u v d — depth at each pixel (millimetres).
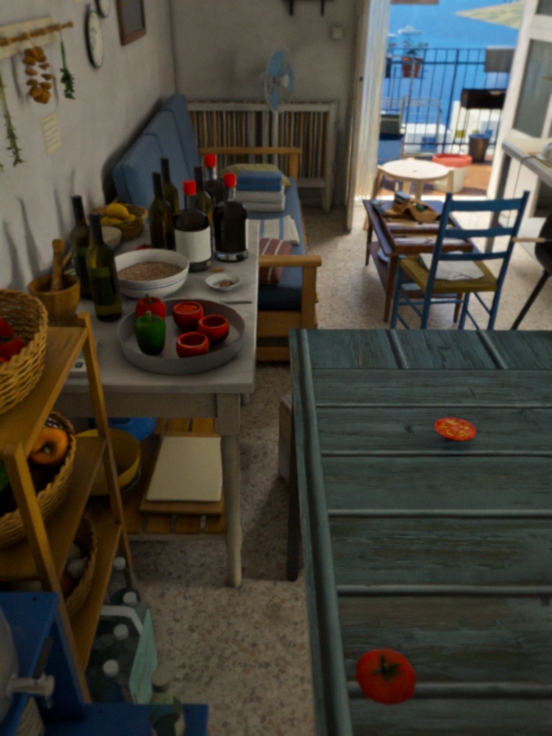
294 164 4320
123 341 1610
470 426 1151
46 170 1924
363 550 934
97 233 1590
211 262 2068
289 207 3771
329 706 738
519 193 4659
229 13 4364
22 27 1691
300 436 1166
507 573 899
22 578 1123
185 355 1501
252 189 3628
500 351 1431
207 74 4575
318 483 1059
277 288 2808
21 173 1728
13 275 1675
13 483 957
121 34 2865
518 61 4661
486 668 776
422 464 1098
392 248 3197
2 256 1605
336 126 4667
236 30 4421
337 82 4605
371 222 3542
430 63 6075
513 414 1223
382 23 4492
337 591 872
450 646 801
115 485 1545
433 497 1029
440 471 1082
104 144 2611
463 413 1225
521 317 2455
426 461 1104
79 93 2260
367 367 1371
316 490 1045
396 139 5580
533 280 3883
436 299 3651
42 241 1891
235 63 4535
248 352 1581
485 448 1135
